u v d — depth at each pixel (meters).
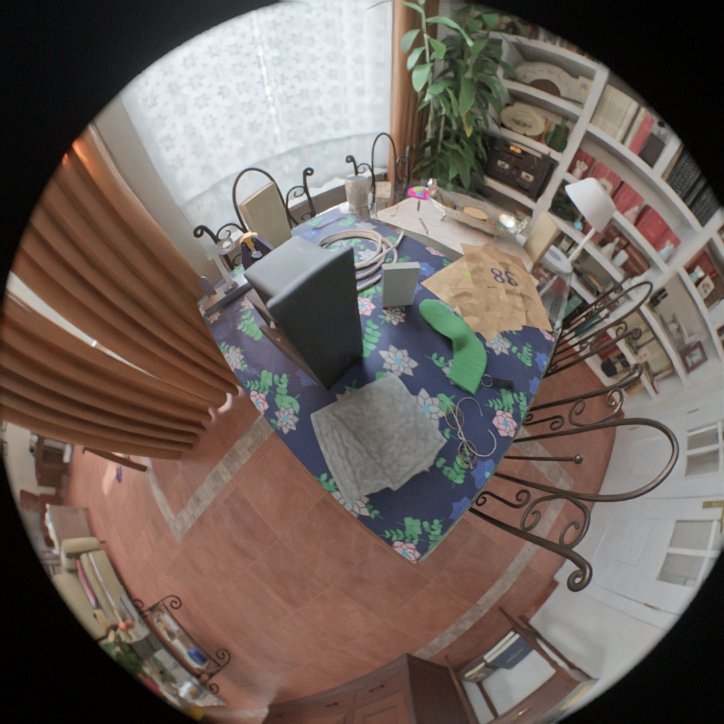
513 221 0.521
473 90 0.260
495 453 0.331
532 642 0.289
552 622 0.393
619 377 1.009
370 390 0.332
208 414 1.034
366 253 0.503
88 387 0.285
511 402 0.364
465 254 0.511
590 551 0.593
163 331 0.501
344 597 0.738
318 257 0.204
